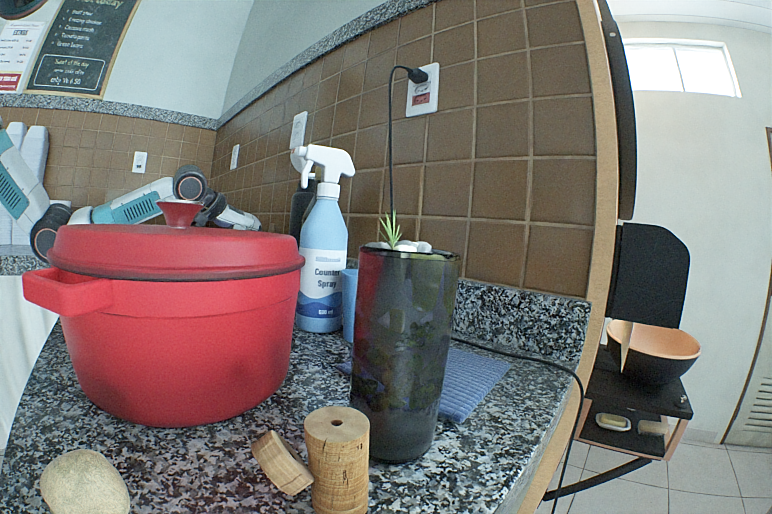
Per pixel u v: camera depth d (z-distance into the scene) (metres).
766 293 0.820
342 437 0.119
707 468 0.748
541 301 0.403
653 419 0.588
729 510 0.397
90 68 0.891
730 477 0.584
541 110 0.413
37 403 0.111
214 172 1.534
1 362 0.444
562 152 0.396
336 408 0.143
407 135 0.596
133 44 1.045
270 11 1.234
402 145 0.605
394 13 0.602
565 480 1.042
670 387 0.546
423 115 0.569
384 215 0.637
